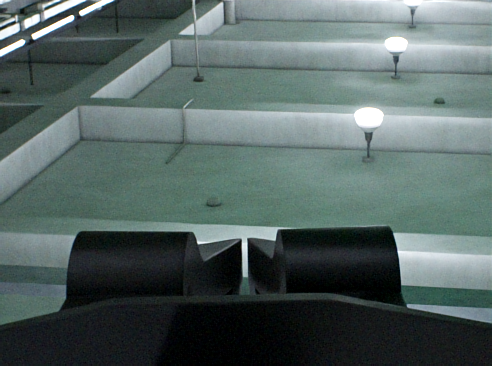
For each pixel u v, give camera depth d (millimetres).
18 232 6507
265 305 141
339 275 182
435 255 6171
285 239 184
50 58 12433
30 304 6274
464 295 4851
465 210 7729
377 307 142
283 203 7890
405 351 143
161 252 182
